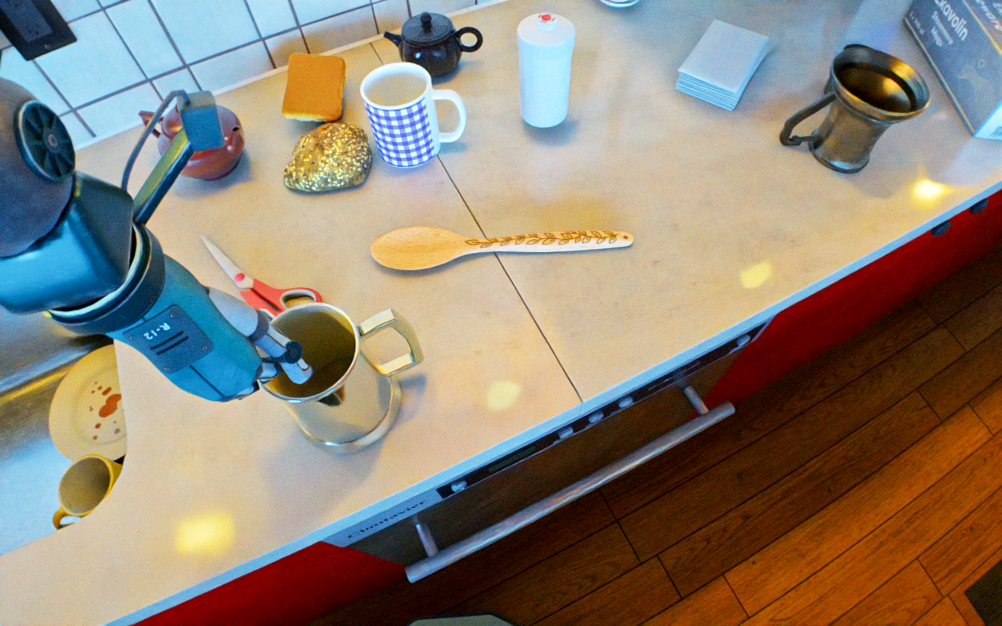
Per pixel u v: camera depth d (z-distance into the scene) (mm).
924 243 870
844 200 649
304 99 694
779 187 660
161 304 278
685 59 782
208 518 479
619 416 714
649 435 969
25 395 799
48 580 448
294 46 768
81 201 210
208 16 676
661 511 1296
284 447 512
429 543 677
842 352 1489
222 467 502
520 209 646
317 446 504
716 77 714
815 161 681
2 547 685
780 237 622
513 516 692
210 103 253
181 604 571
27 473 738
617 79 760
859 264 627
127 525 475
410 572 658
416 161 675
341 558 722
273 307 587
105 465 689
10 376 788
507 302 585
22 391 801
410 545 787
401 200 656
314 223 642
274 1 702
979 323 1524
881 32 826
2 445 759
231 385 333
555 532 1278
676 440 736
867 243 617
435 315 579
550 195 656
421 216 644
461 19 837
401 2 790
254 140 714
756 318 589
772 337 856
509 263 609
